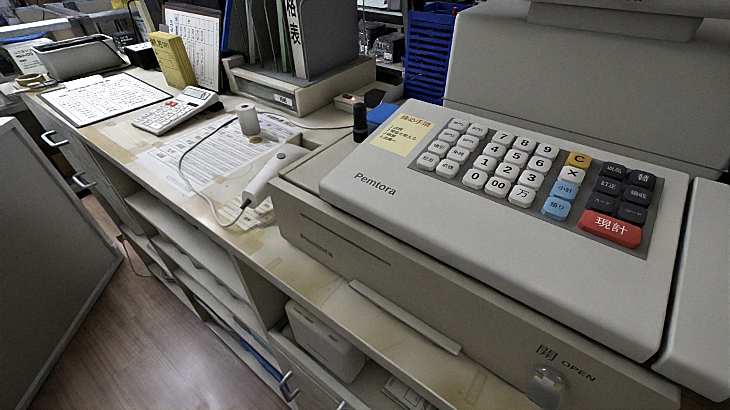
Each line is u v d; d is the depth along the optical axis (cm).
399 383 56.3
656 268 23.9
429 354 33.8
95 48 98.4
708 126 29.7
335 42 78.4
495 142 34.6
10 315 110.1
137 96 85.3
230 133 70.3
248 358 117.1
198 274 86.1
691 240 25.1
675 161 32.5
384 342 34.8
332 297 39.1
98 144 67.3
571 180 29.6
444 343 32.6
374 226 33.7
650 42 29.1
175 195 54.3
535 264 25.2
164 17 91.1
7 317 109.1
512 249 26.3
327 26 74.5
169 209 82.6
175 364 123.0
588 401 25.6
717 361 19.7
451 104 43.9
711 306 21.8
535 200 29.3
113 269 155.7
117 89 89.1
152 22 108.9
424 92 53.7
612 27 30.0
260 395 114.6
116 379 119.1
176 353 126.2
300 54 72.4
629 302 22.5
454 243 27.3
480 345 30.5
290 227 42.1
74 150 89.4
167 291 147.8
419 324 34.1
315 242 40.0
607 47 31.0
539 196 29.5
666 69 29.3
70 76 96.6
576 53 32.7
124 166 61.1
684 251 24.7
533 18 33.3
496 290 27.2
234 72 81.8
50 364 121.5
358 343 35.9
